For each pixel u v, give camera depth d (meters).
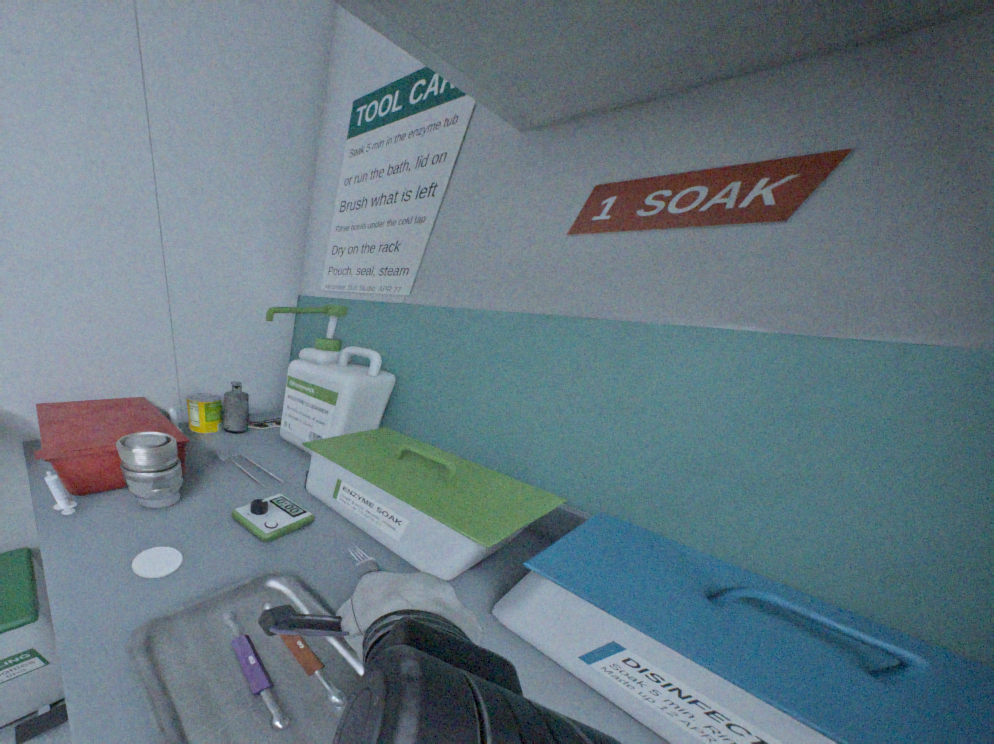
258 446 0.729
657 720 0.267
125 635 0.314
